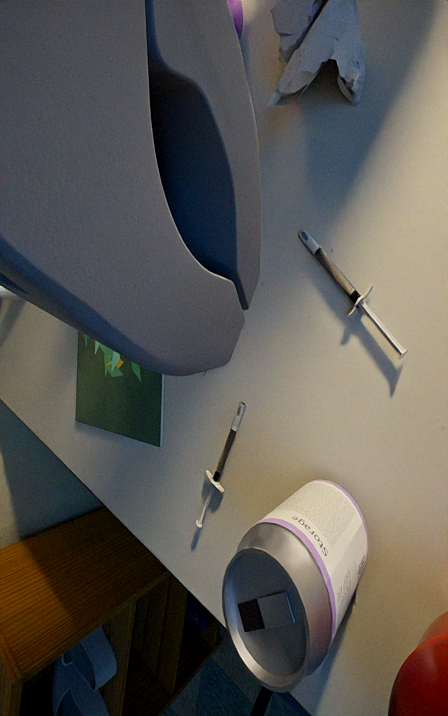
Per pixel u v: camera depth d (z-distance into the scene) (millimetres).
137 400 423
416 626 234
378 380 252
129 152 58
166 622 1040
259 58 326
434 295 231
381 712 246
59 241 51
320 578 173
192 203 100
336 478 270
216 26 69
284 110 307
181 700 1368
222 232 100
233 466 334
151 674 1070
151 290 69
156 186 64
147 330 71
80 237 54
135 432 424
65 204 50
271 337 311
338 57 233
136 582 833
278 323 306
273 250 311
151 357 74
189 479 371
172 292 75
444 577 224
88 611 731
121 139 56
